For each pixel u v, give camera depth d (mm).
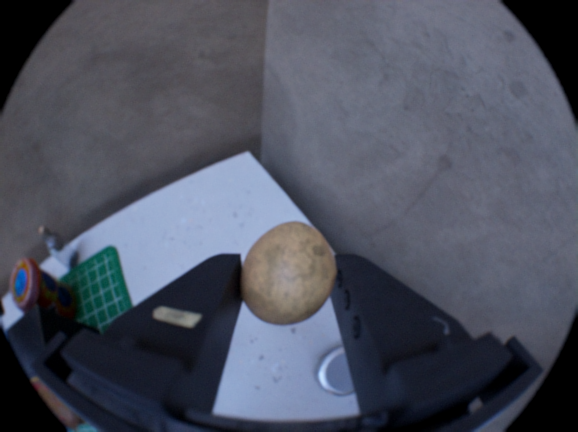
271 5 235
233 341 250
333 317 280
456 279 211
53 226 256
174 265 298
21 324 79
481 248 168
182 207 356
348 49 198
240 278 103
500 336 153
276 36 274
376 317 60
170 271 292
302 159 395
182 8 176
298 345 255
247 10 232
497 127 110
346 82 230
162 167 380
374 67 187
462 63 107
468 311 202
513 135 98
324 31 205
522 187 107
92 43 129
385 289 74
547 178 79
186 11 184
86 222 322
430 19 102
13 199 148
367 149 260
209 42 250
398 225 271
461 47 98
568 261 64
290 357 245
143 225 328
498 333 156
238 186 393
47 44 70
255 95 388
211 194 378
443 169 181
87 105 192
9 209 144
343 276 86
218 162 468
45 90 116
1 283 150
